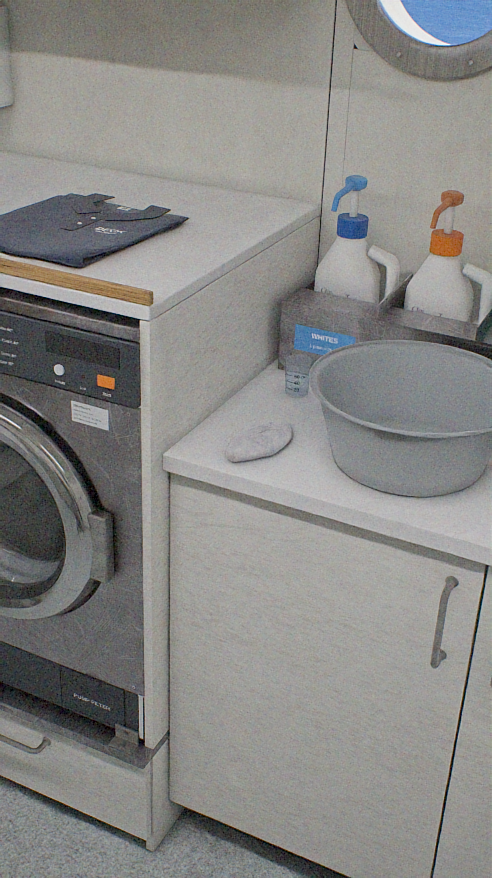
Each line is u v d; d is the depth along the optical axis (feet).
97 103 7.179
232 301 5.872
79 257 5.458
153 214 6.233
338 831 6.236
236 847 6.904
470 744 5.502
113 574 5.854
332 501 5.182
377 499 5.215
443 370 5.805
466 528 5.011
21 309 5.363
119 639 6.102
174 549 5.876
